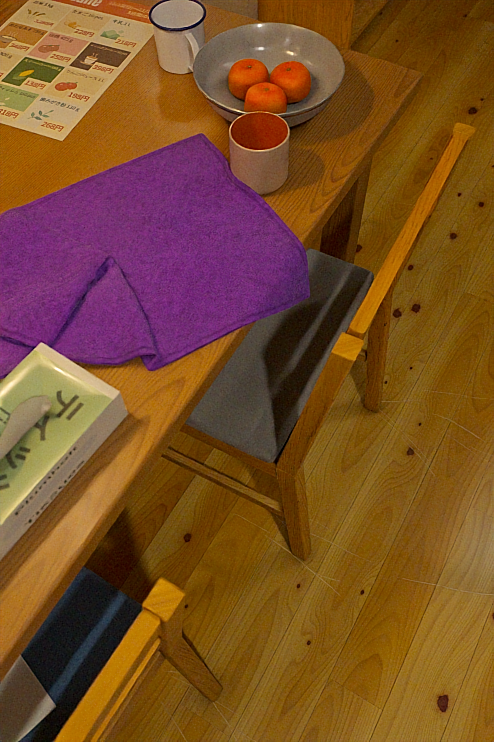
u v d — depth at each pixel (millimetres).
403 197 1880
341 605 1296
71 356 763
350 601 1300
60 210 898
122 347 773
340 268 1190
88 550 671
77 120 1001
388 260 741
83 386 697
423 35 2289
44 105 1021
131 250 857
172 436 745
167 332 788
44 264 842
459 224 1821
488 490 1415
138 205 900
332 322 1127
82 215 892
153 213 891
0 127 997
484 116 2058
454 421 1503
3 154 965
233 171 896
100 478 696
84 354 769
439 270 1737
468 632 1266
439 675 1227
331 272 1185
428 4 2389
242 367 1083
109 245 863
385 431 1493
